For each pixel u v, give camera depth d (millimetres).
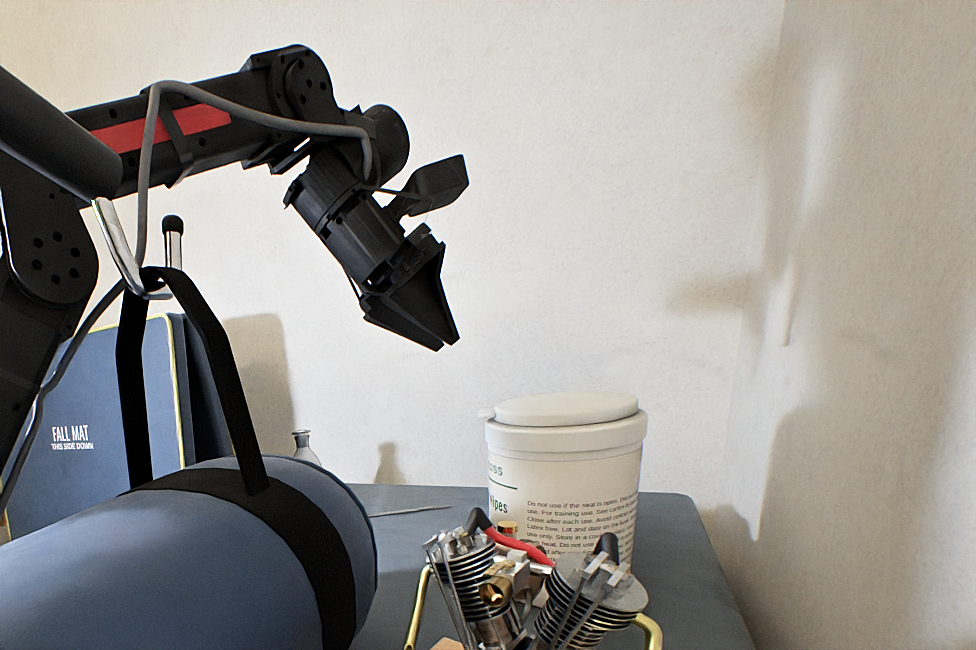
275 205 910
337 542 333
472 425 845
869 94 344
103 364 908
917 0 295
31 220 322
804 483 413
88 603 216
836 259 379
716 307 637
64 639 198
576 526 392
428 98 732
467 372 822
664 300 662
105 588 226
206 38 881
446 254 784
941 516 249
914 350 278
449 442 875
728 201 602
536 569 225
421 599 265
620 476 379
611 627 201
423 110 740
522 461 400
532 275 732
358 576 351
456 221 762
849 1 382
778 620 452
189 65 914
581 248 691
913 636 265
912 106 293
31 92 235
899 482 285
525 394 786
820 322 400
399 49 732
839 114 388
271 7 808
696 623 380
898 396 291
